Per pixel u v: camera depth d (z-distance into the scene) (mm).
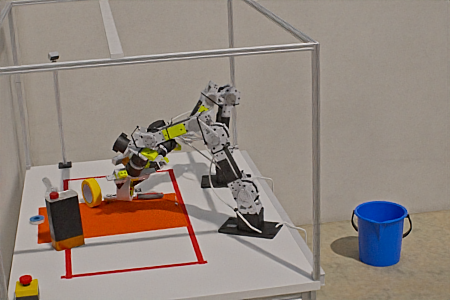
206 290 2543
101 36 4191
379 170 4659
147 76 4292
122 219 3097
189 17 4226
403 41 4436
